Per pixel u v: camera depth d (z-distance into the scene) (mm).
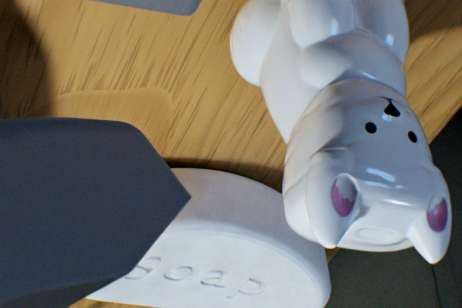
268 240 306
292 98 228
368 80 222
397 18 235
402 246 219
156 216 124
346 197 204
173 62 273
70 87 277
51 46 263
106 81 277
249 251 308
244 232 302
